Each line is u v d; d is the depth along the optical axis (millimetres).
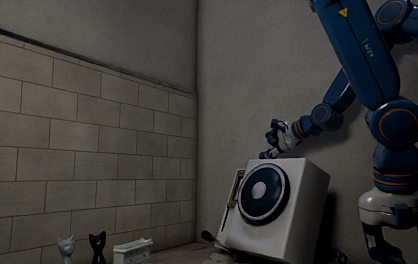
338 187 1199
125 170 1164
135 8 1252
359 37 532
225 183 1411
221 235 1238
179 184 1383
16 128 888
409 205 568
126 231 1155
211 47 1504
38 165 928
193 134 1473
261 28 1396
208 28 1521
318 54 1274
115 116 1141
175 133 1379
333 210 1200
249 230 1069
